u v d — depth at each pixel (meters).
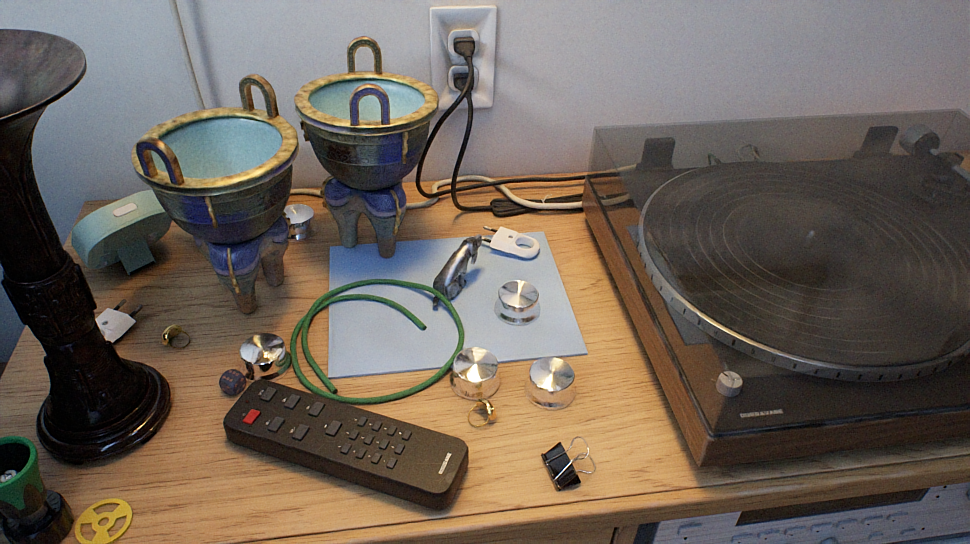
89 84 0.736
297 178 0.842
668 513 0.546
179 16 0.692
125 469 0.548
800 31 0.818
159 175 0.560
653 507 0.538
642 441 0.581
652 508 0.538
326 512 0.525
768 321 0.572
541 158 0.875
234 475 0.546
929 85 0.892
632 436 0.585
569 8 0.761
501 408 0.603
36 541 0.484
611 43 0.793
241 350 0.616
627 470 0.560
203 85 0.754
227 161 0.666
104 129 0.769
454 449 0.540
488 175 0.879
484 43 0.766
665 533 0.636
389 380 0.623
